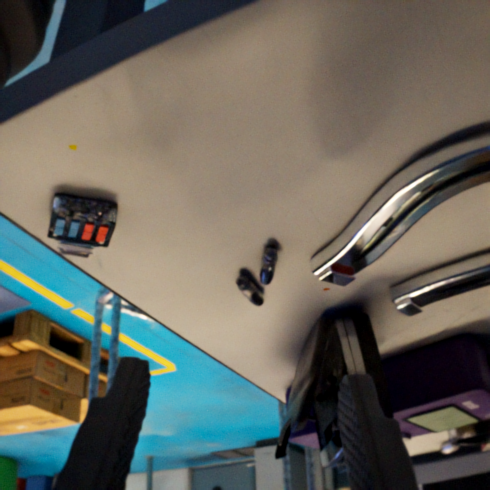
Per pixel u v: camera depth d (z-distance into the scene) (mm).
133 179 248
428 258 315
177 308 354
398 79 204
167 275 319
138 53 191
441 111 218
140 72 198
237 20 181
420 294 329
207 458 4879
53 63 218
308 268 319
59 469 5265
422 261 318
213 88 206
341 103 214
